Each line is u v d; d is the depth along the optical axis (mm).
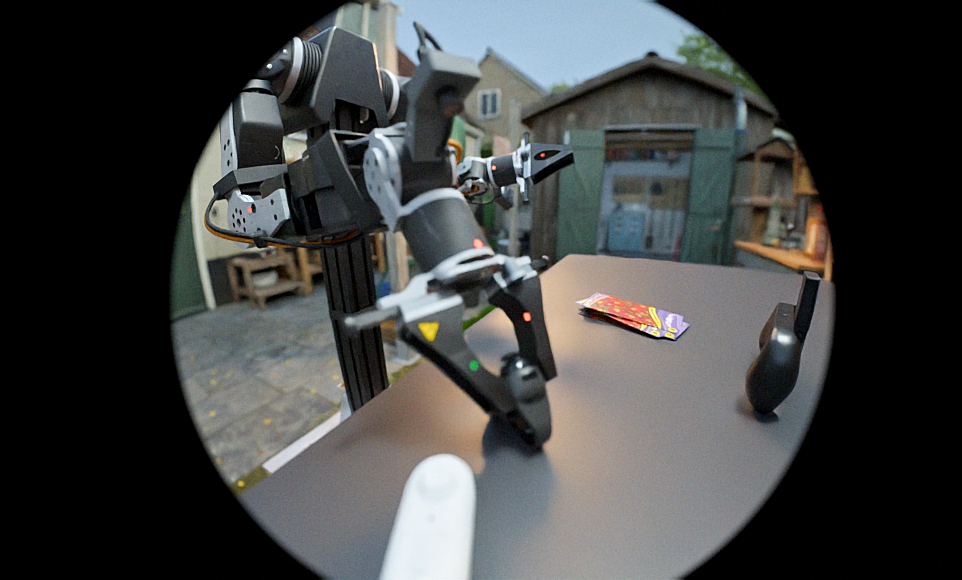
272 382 1591
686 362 306
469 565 117
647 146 5511
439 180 223
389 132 209
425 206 199
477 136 7445
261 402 1402
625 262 896
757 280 690
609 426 217
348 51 363
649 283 643
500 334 379
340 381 1642
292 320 2540
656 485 164
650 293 566
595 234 4147
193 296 2594
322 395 1504
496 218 8101
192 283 2578
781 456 168
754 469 164
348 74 374
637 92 3453
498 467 181
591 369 297
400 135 216
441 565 105
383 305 175
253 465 1006
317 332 2299
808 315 212
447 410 235
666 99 3345
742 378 270
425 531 120
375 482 167
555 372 212
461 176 566
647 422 219
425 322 177
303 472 168
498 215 8054
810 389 237
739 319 427
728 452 182
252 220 267
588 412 233
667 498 154
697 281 667
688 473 170
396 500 156
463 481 148
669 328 382
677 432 206
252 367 1733
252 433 1180
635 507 151
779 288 616
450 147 247
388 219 213
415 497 137
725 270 805
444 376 284
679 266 847
